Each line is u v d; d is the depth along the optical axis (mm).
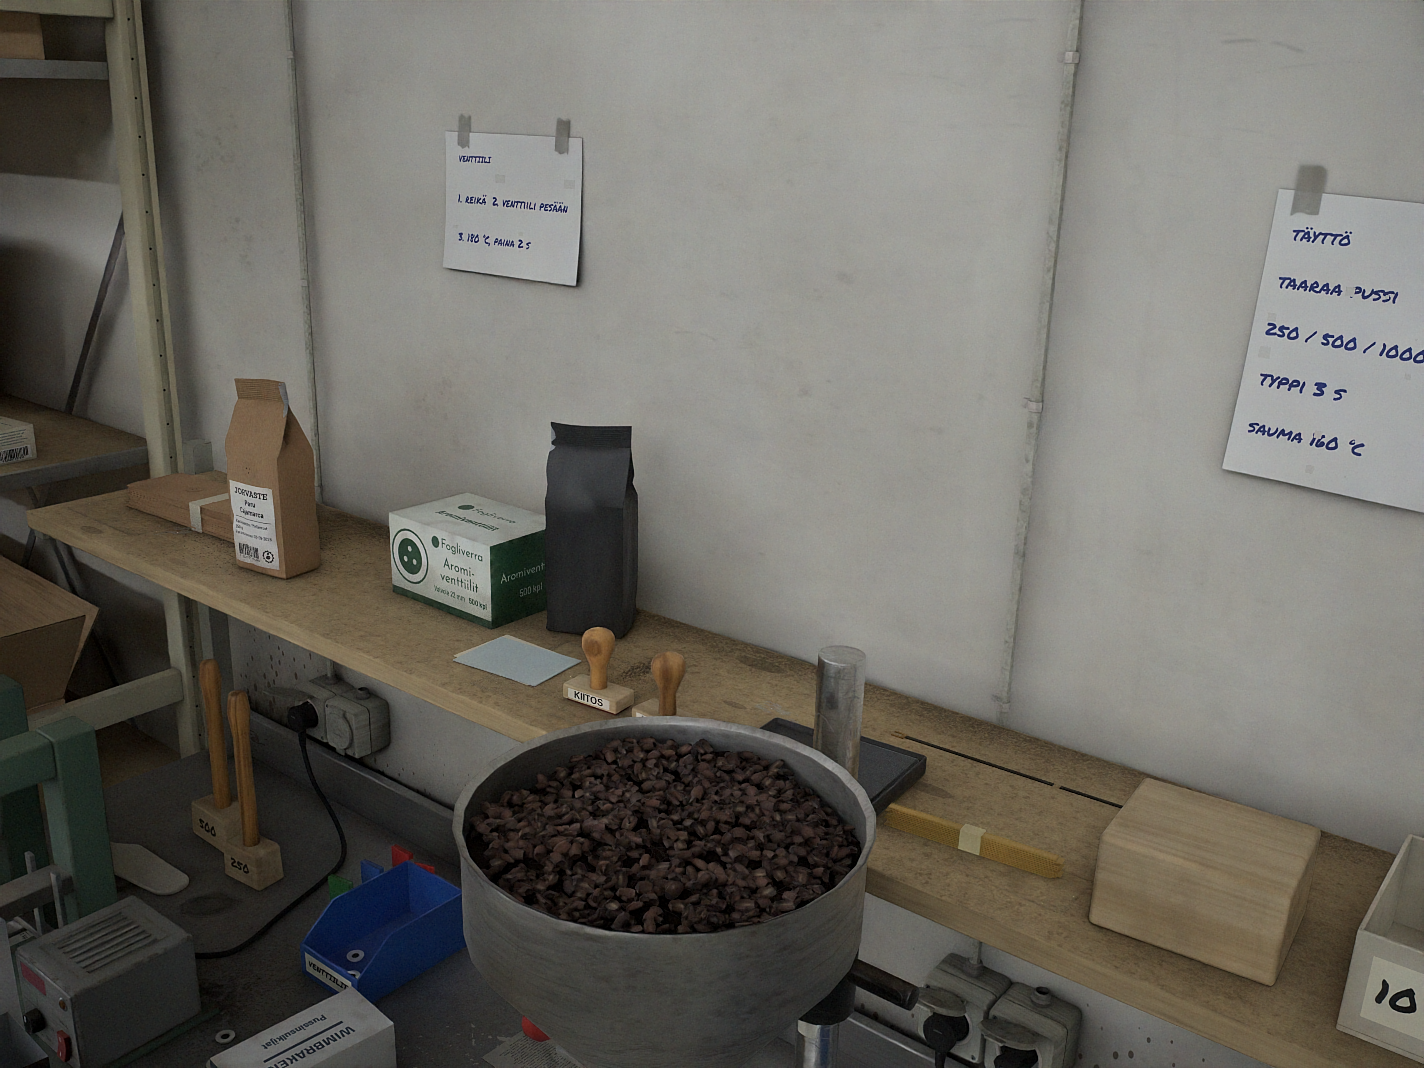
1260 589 1026
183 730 2046
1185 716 1089
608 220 1352
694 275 1299
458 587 1346
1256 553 1021
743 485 1323
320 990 1476
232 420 1439
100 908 1508
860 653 868
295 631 1326
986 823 996
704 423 1335
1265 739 1051
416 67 1475
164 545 1542
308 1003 1454
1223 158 969
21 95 2036
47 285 2122
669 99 1269
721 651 1294
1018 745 1120
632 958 640
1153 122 994
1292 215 947
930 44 1091
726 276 1276
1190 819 875
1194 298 1006
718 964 644
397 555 1400
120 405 2063
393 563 1408
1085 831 988
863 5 1120
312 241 1664
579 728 837
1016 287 1094
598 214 1358
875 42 1121
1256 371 985
